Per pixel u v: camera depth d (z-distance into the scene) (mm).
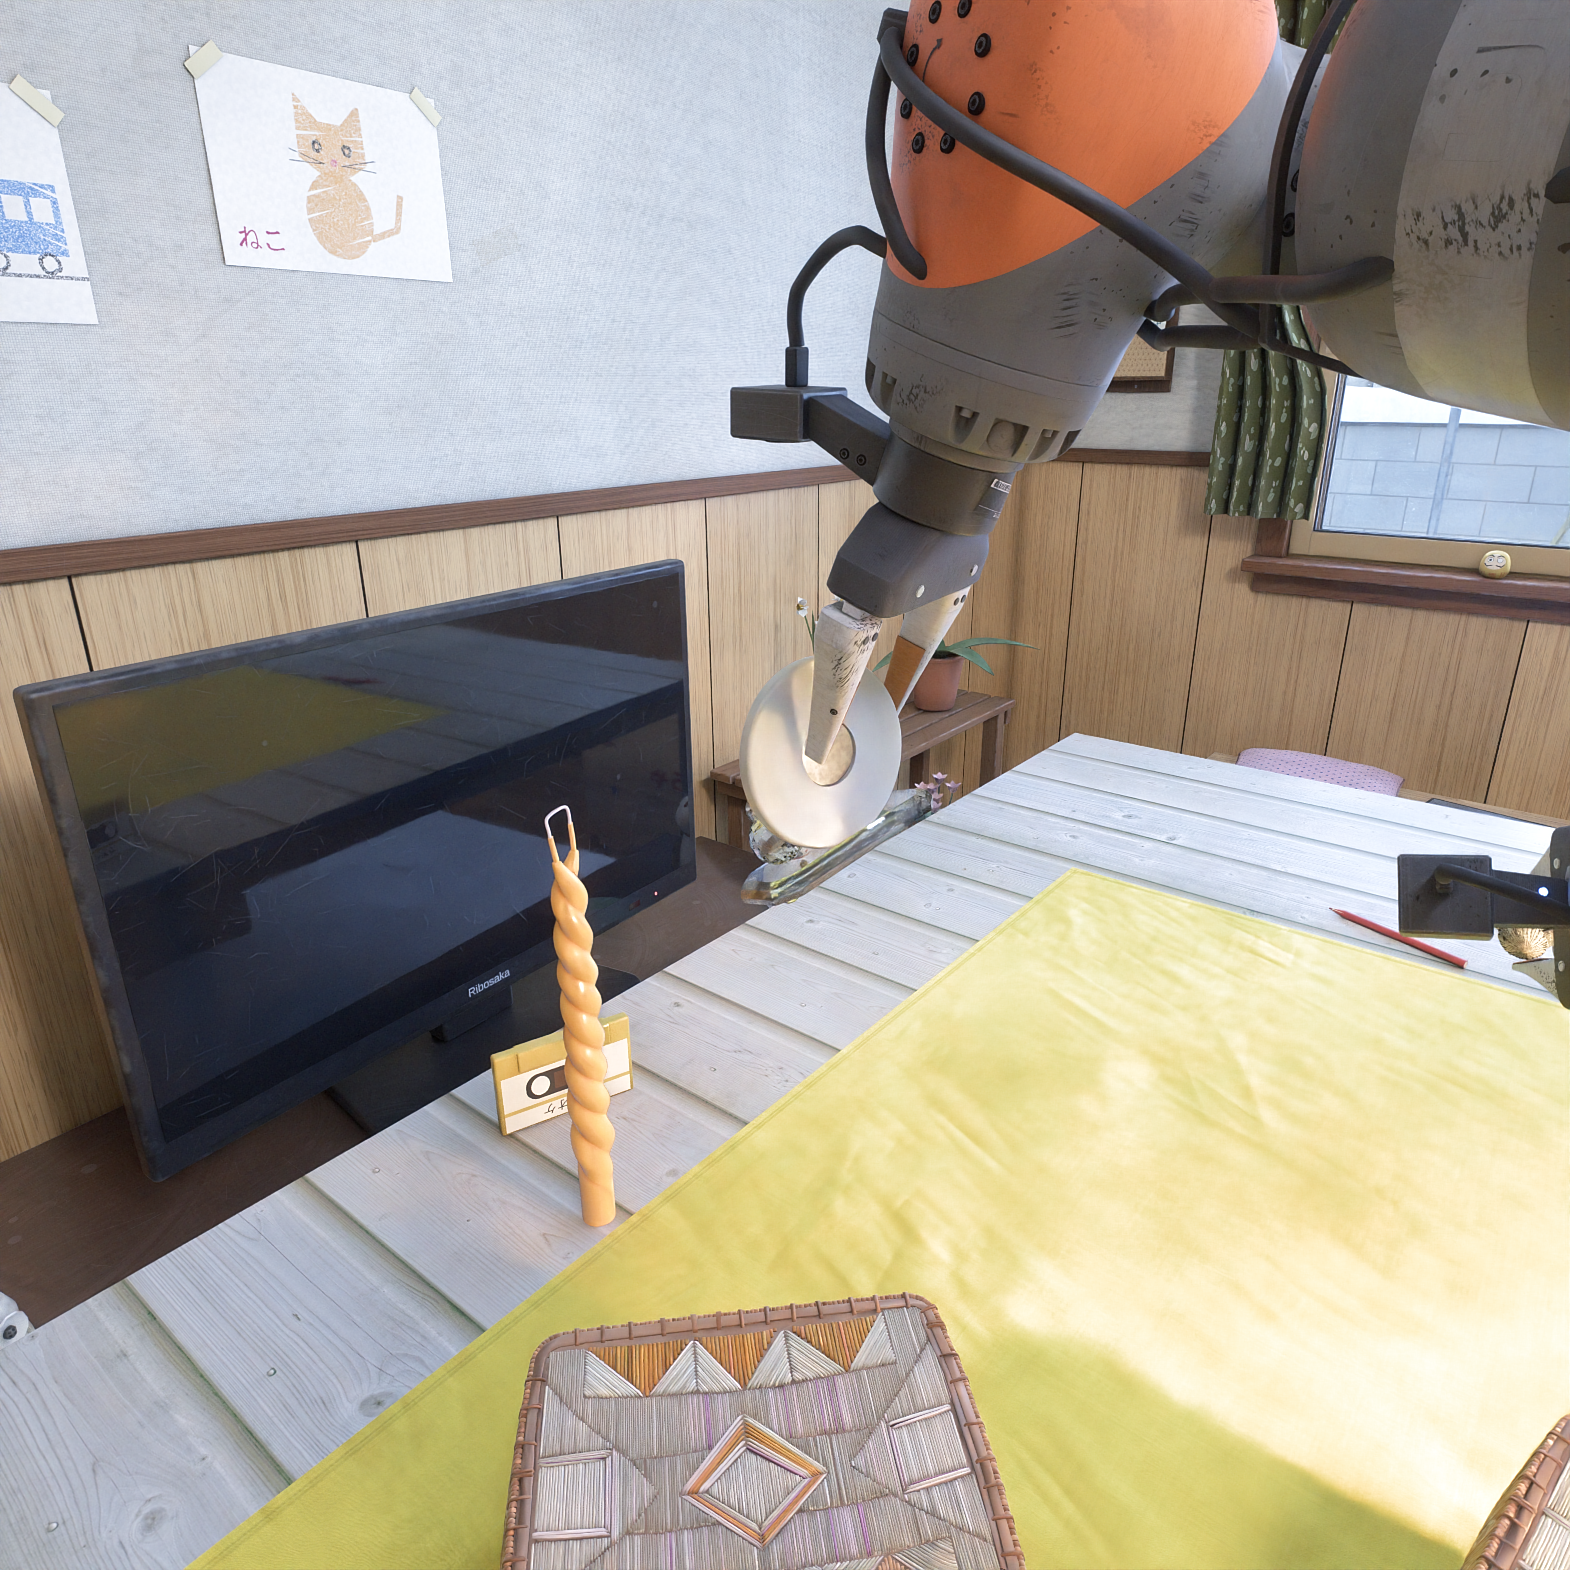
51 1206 1015
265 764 959
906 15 390
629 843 1397
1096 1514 509
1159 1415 558
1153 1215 694
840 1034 893
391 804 1079
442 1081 1171
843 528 2091
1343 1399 566
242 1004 987
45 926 1112
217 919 950
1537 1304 623
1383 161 245
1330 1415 557
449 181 1291
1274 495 2191
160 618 1138
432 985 1170
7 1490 523
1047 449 429
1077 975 978
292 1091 1050
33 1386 578
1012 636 2782
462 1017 1248
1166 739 2599
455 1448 543
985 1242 673
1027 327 389
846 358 1983
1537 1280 640
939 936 1051
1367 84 245
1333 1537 497
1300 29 1920
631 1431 432
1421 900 545
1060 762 1533
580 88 1408
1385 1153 747
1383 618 2229
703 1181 727
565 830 1294
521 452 1458
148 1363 592
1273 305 317
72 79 977
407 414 1313
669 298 1609
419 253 1279
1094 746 1600
